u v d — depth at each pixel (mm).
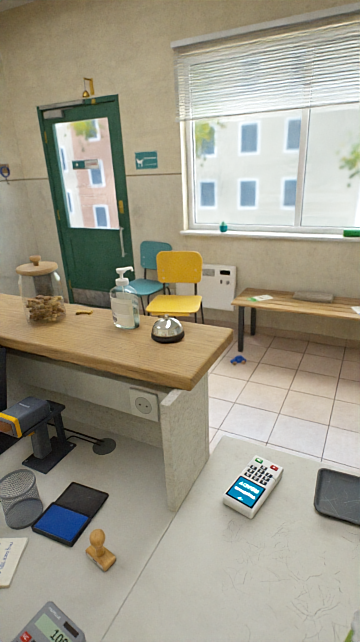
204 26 2791
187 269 3177
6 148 3874
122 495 906
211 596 686
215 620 649
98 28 3151
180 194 3367
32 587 715
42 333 1010
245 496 855
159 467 985
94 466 999
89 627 648
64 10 3226
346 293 3036
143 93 3182
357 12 2369
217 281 3427
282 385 2690
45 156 3885
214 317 3680
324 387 2643
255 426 2286
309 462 979
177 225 3494
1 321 1105
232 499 851
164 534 806
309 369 2879
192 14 2798
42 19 3347
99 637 633
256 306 2948
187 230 3499
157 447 1056
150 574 728
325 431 2216
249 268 3330
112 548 781
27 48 3520
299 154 2904
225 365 2993
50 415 978
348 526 804
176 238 3548
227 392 2639
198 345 901
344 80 2517
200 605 672
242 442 1060
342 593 681
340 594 679
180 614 660
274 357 3080
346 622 638
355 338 3136
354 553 748
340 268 2986
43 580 726
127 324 995
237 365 2984
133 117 3301
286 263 3165
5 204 3954
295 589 690
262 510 850
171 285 3769
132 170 3495
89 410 1141
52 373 1112
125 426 1092
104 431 1131
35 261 1032
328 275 3047
